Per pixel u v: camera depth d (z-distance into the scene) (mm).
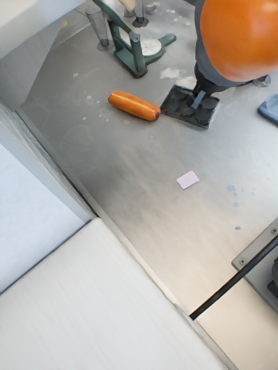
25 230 241
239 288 564
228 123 705
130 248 566
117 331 254
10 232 229
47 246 285
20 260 271
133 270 272
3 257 248
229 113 715
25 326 269
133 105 737
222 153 679
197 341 239
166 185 675
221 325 545
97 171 722
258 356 509
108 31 913
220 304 560
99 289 271
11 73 336
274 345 510
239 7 262
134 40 686
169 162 695
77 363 248
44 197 226
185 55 813
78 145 761
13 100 366
